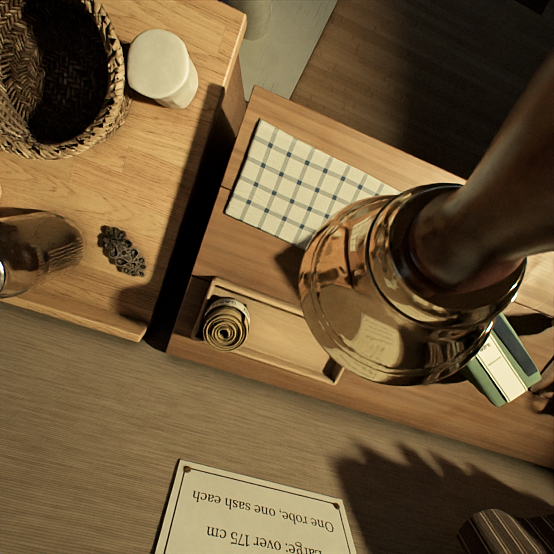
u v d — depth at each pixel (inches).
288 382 20.77
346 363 6.17
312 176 17.30
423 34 47.35
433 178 17.84
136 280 20.30
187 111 17.90
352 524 13.98
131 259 19.55
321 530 13.10
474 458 22.43
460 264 2.96
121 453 13.02
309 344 19.86
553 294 20.31
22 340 16.72
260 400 19.50
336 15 45.98
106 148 18.14
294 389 20.94
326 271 5.82
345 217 6.28
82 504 10.82
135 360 18.59
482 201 2.16
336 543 12.83
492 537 12.71
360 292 4.70
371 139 17.07
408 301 3.69
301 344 19.82
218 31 16.97
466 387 21.79
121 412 14.87
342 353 6.04
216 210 17.53
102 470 12.11
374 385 21.26
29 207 18.71
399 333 4.67
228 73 17.62
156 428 14.78
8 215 18.76
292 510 13.44
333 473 16.28
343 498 15.08
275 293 19.06
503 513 13.96
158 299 21.01
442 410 22.18
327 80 48.16
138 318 21.00
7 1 14.95
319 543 12.57
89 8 13.57
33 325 18.10
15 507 10.05
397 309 3.93
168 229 19.58
